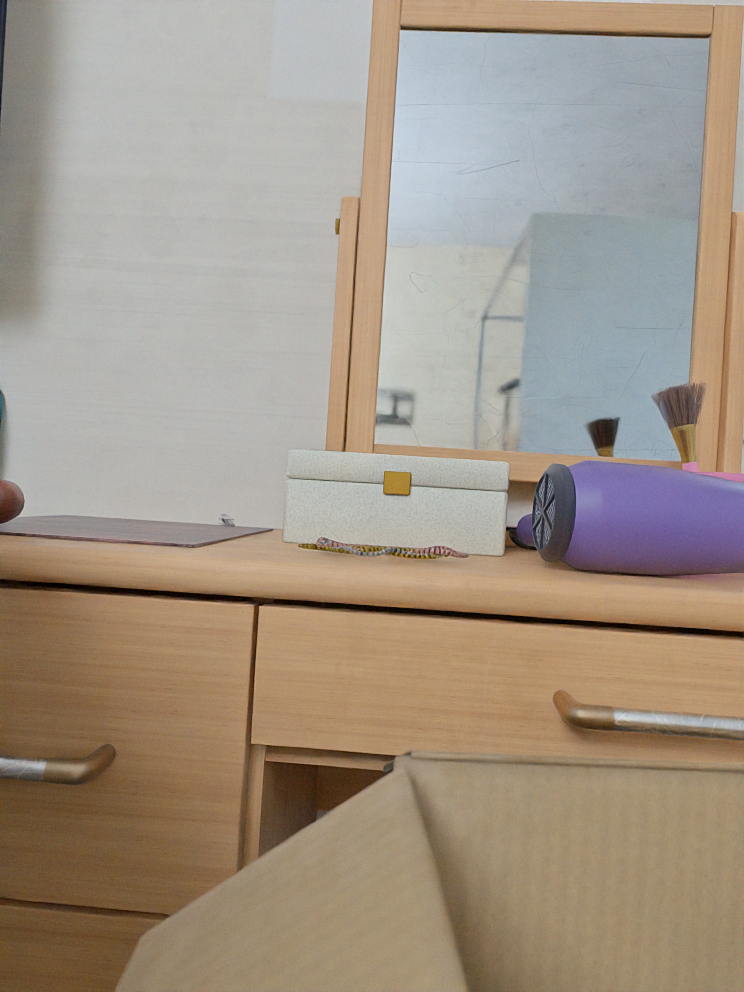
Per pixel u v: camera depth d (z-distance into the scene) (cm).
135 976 20.9
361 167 83.0
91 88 84.8
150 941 22.6
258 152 83.6
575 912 24.8
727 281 73.5
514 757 24.6
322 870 20.3
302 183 83.3
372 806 22.3
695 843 25.1
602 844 24.9
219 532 62.7
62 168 84.9
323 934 17.2
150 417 84.1
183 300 84.0
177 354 84.0
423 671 41.8
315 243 83.2
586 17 74.4
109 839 42.7
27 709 43.1
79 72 84.9
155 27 84.4
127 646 42.8
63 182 84.9
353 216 74.8
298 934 17.9
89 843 42.8
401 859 18.4
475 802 24.6
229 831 42.3
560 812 24.8
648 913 25.0
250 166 83.7
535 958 24.7
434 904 15.9
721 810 25.1
